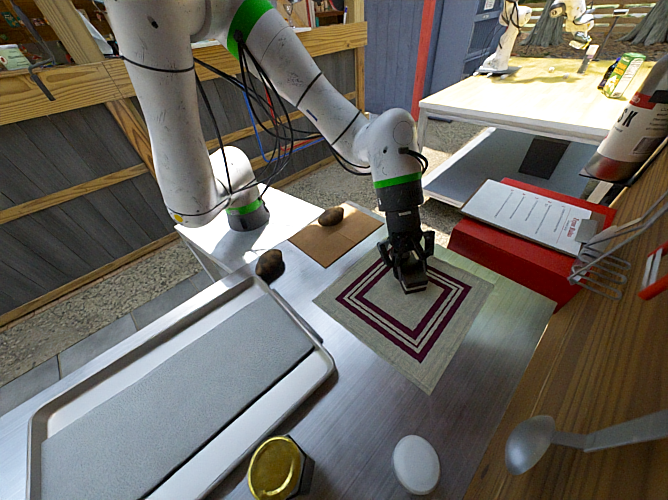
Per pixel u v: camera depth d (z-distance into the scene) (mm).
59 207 1617
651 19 6659
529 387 450
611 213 677
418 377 455
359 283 618
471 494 390
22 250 1592
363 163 574
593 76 1874
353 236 739
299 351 497
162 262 2054
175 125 467
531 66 2254
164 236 2154
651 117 601
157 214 2035
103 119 1569
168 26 366
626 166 678
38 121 1396
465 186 2096
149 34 361
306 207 945
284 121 2416
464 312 541
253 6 456
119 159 1711
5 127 1330
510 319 523
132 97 1613
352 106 565
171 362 498
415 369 465
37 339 1611
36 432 421
